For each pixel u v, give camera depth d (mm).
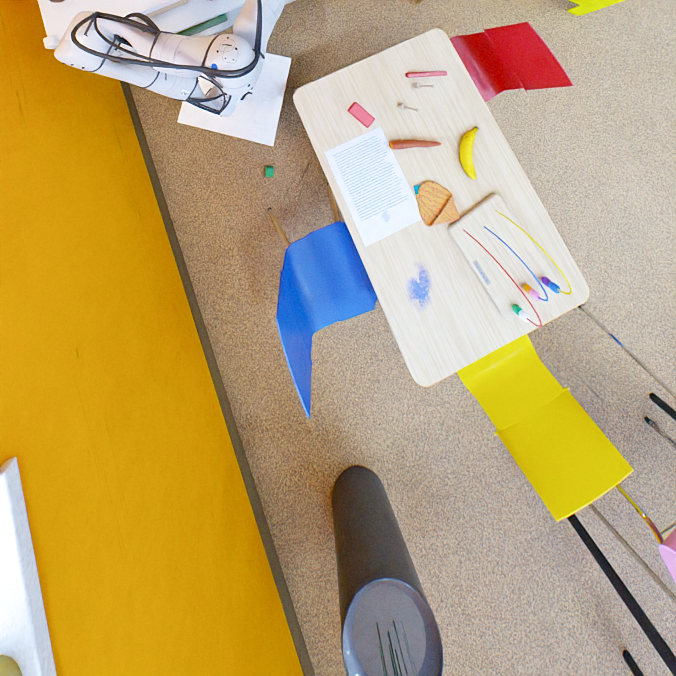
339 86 968
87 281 795
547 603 1073
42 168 801
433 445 1172
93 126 1085
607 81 1459
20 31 925
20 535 467
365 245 870
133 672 551
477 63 1174
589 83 1458
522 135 1411
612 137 1404
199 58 430
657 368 1214
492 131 932
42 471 541
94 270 831
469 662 1044
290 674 933
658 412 1184
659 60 1477
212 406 1098
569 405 841
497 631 1060
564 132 1411
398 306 837
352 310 1007
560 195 1354
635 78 1460
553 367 1220
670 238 1312
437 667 844
